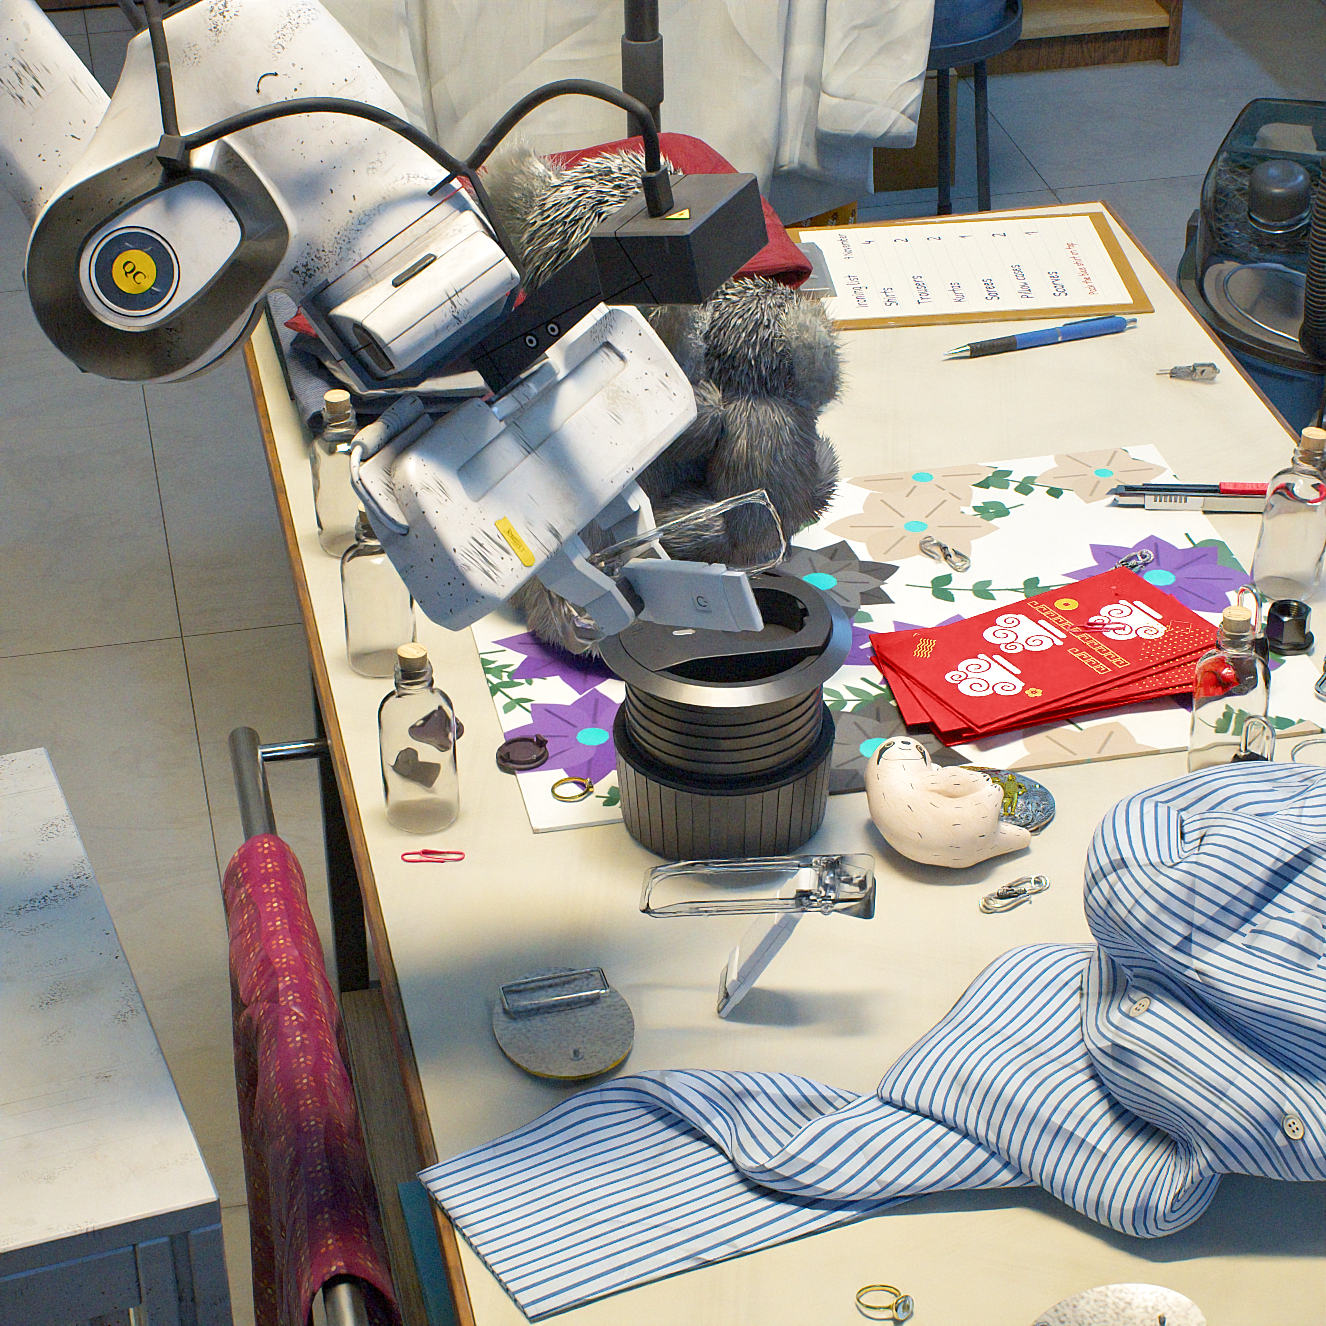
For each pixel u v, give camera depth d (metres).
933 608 1.902
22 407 3.816
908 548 1.963
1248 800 1.520
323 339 1.416
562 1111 1.505
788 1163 1.449
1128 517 1.992
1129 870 1.449
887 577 1.934
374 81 1.394
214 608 3.409
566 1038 1.559
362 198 1.379
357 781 1.761
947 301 2.257
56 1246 1.463
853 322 2.234
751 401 1.744
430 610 1.374
